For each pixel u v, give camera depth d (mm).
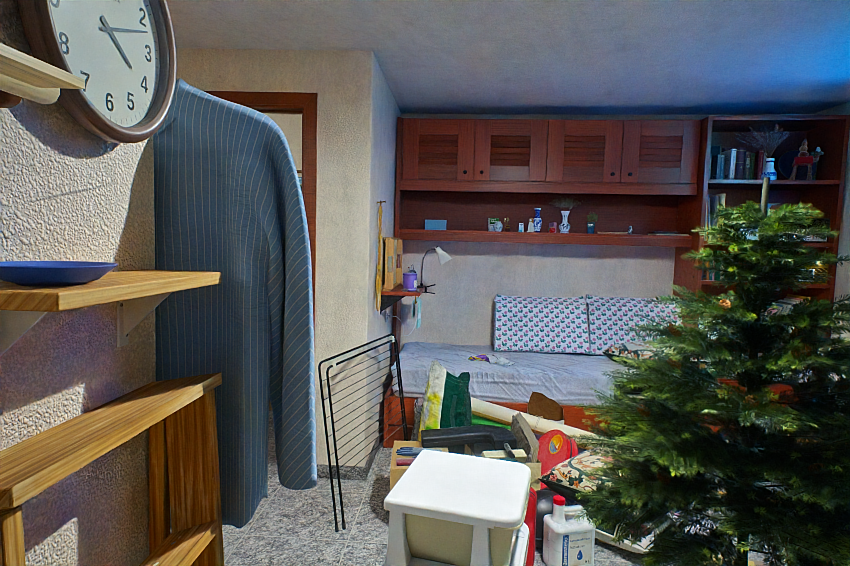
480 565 1528
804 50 2800
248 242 895
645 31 2568
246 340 895
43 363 661
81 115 661
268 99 2943
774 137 3789
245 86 2961
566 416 3436
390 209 3839
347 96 2925
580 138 3912
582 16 2410
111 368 787
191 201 924
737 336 1590
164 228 921
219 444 955
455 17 2447
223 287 943
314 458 952
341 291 3001
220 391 951
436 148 3992
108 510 796
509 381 3475
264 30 2671
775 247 1488
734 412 1308
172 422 868
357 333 3011
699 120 3841
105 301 569
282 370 983
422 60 3033
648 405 1779
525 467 1842
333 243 2986
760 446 1609
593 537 2283
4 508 479
